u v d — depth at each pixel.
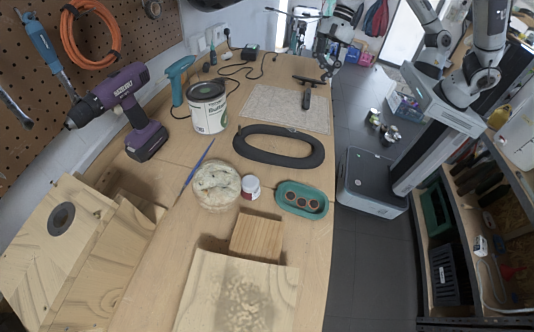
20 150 0.199
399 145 1.882
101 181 0.380
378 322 0.852
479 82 0.390
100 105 0.279
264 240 0.312
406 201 1.128
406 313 0.864
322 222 0.375
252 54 0.830
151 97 0.539
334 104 2.274
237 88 0.685
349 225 1.285
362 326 0.848
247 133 0.503
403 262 1.091
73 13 0.193
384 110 2.325
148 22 0.411
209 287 0.246
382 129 1.929
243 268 0.268
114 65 0.363
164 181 0.417
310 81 0.709
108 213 0.211
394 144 1.884
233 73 0.760
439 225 1.043
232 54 0.922
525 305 0.429
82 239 0.179
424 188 1.379
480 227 0.740
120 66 0.382
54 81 0.234
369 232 1.248
